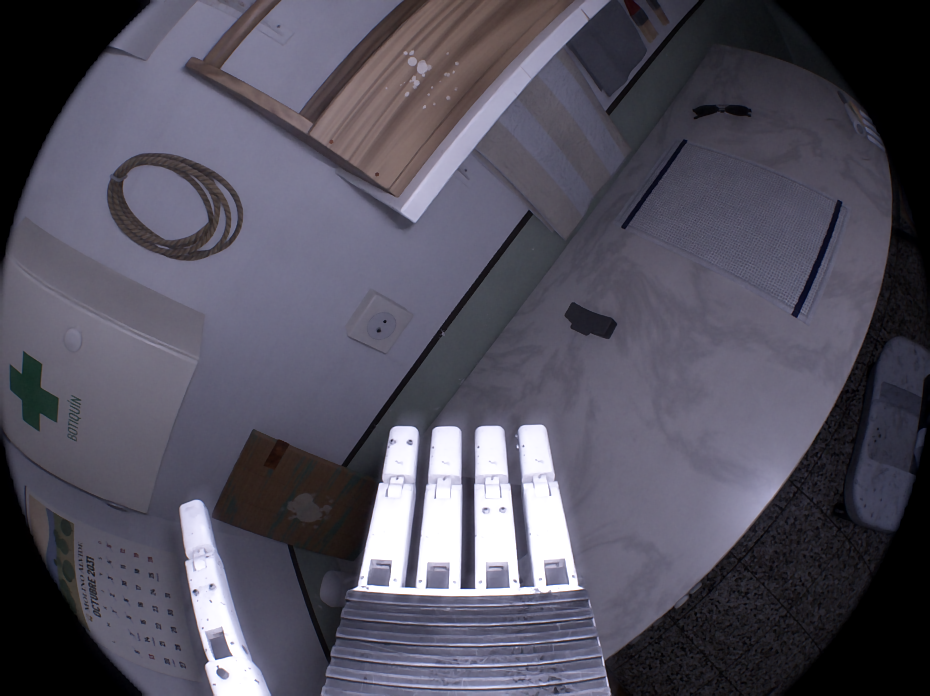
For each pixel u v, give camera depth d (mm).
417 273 705
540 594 105
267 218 530
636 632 460
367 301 661
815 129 475
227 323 576
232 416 659
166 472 633
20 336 259
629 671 1050
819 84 451
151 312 440
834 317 417
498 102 321
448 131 336
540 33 314
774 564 899
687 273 623
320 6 390
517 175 626
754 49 785
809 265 464
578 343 729
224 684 72
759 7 676
